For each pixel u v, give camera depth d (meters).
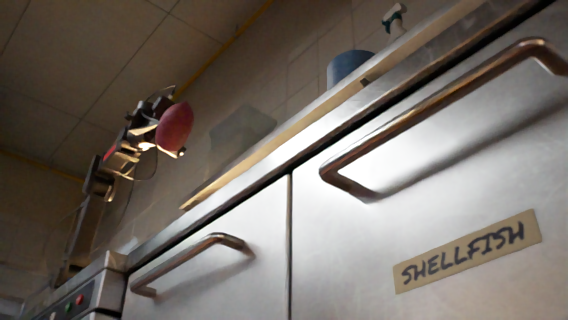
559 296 0.396
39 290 3.306
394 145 0.599
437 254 0.496
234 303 0.732
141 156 3.585
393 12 1.630
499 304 0.431
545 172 0.442
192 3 2.859
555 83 0.466
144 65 3.250
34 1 2.867
